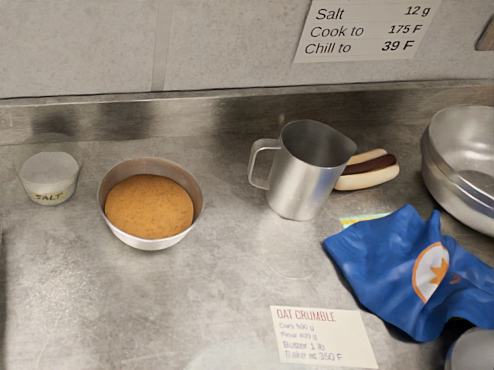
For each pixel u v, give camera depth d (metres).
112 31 0.803
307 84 0.932
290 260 0.732
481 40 0.896
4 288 0.678
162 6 0.781
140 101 0.865
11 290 0.676
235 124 0.932
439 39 0.898
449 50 0.918
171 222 0.738
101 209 0.716
